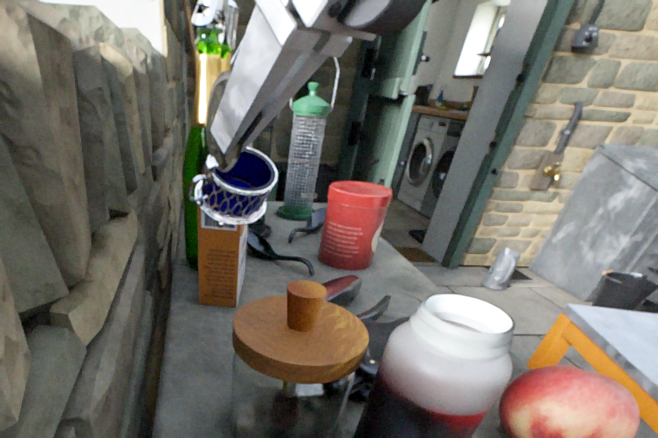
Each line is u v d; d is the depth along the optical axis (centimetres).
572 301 250.6
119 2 88.8
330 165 239.8
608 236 234.8
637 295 213.6
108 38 44.2
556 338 62.6
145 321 49.0
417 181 403.0
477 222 271.6
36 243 21.6
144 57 56.9
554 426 30.4
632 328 55.7
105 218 31.6
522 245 286.4
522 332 213.6
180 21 163.7
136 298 40.3
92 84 26.0
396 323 44.5
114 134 37.2
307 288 26.4
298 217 88.7
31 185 22.3
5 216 19.4
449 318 24.6
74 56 24.8
